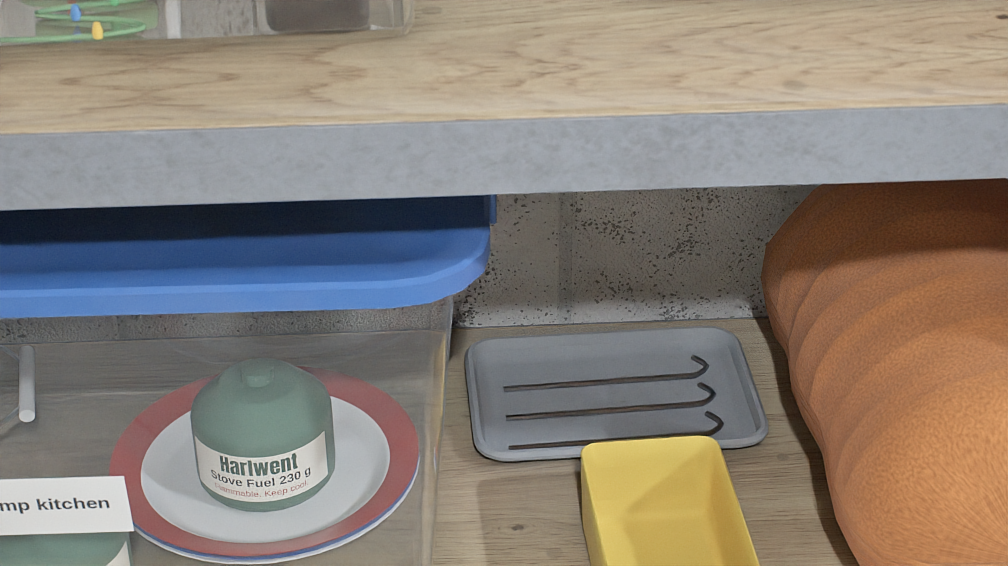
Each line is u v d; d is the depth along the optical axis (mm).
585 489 1305
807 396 1327
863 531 1200
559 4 1061
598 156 950
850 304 1295
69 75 985
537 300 1606
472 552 1341
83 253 1070
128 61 999
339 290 1035
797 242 1404
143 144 932
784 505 1384
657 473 1349
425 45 1014
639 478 1350
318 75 982
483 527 1365
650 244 1580
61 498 1155
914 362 1211
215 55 1005
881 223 1343
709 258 1591
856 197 1378
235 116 941
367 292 1036
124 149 933
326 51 1008
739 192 1556
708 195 1556
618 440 1443
